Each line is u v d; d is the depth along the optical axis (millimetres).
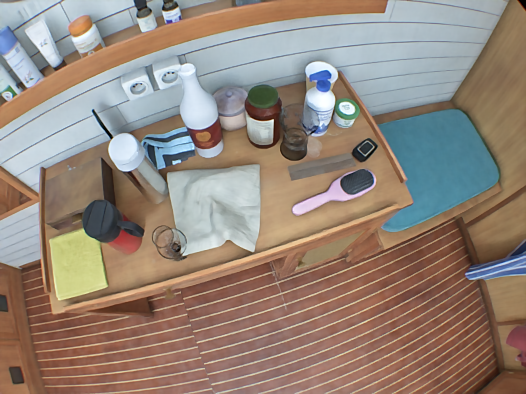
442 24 687
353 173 702
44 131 648
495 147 984
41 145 686
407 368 1169
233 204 699
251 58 703
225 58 678
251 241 660
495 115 919
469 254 1348
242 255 662
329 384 1178
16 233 1043
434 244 1393
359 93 977
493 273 1001
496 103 887
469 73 979
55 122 641
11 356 1010
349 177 698
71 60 469
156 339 1287
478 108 1013
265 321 1309
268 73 774
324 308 1317
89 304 609
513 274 987
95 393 1165
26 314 1311
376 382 1160
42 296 1361
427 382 1124
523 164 831
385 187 707
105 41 480
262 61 724
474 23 680
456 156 1008
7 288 1219
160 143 752
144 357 1252
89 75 456
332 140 760
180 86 718
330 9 484
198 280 732
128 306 1107
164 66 605
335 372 1199
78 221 651
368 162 734
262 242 671
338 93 820
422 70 919
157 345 1275
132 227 547
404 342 1223
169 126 798
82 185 666
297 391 1175
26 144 651
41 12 360
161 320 1321
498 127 925
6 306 1153
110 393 1170
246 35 626
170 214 703
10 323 1128
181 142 758
